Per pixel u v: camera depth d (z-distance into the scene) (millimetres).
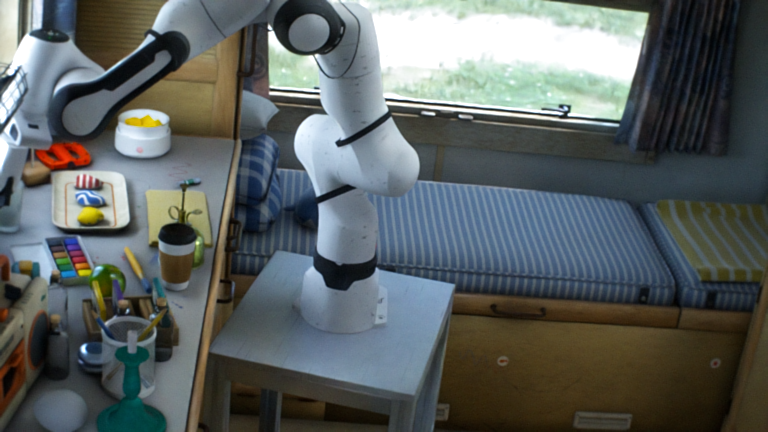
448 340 3203
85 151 2641
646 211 3638
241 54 2856
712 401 3319
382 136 2232
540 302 3166
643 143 3663
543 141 3712
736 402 3238
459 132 3691
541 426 3324
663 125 3679
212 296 2163
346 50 2138
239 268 3125
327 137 2297
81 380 1872
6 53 2631
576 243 3353
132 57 1999
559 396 3288
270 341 2340
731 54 3540
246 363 2273
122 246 2298
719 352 3255
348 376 2258
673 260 3343
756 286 3238
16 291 1768
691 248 3378
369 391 2241
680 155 3779
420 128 3681
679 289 3244
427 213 3419
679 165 3793
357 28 2127
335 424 3282
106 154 2687
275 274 2589
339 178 2307
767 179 3823
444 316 2516
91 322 1974
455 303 3157
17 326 1728
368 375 2269
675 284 3281
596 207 3579
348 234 2328
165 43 2001
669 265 3354
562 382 3270
